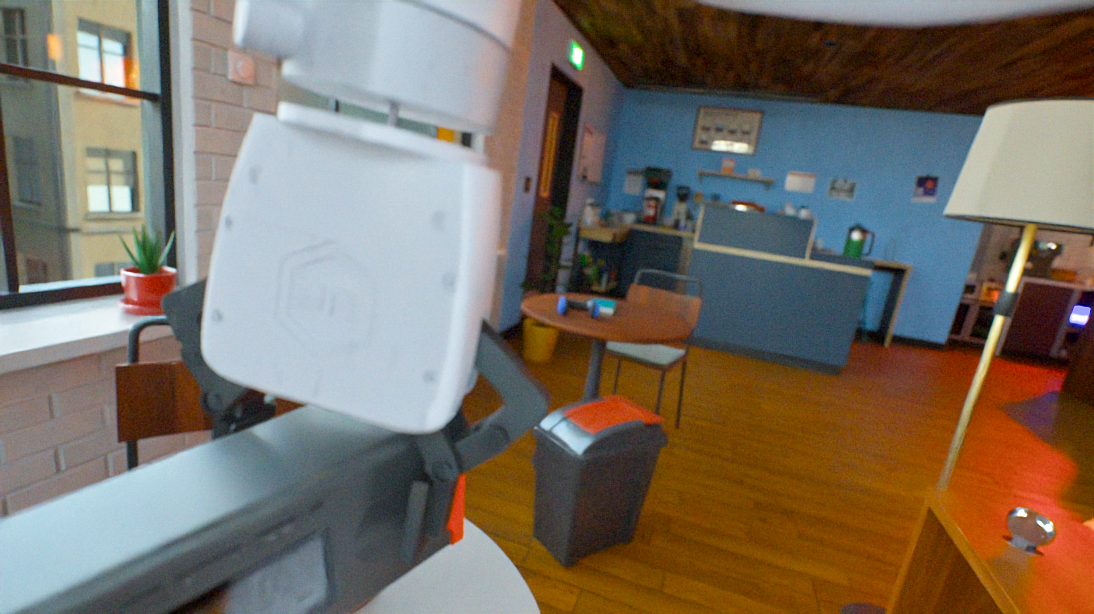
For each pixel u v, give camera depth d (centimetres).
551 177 503.0
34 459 127.7
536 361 384.9
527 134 384.3
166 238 156.0
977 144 135.1
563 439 173.9
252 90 164.4
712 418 323.2
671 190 663.6
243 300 18.9
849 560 202.7
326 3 15.7
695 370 412.6
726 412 335.5
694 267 466.5
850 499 248.3
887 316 592.8
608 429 172.9
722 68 505.0
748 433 308.0
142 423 114.6
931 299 594.1
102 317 126.1
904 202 585.5
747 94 530.6
